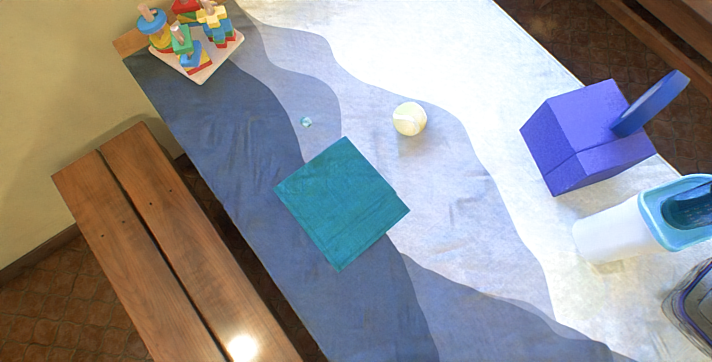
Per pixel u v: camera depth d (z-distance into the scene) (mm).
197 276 1037
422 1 961
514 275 758
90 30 924
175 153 1501
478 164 829
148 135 1161
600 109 725
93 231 1070
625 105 729
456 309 737
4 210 1186
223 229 1529
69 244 1503
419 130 809
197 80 869
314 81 887
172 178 1120
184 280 1033
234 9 947
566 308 741
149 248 1058
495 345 719
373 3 958
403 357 710
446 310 737
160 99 868
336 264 758
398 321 729
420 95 879
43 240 1409
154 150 1147
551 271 762
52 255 1489
